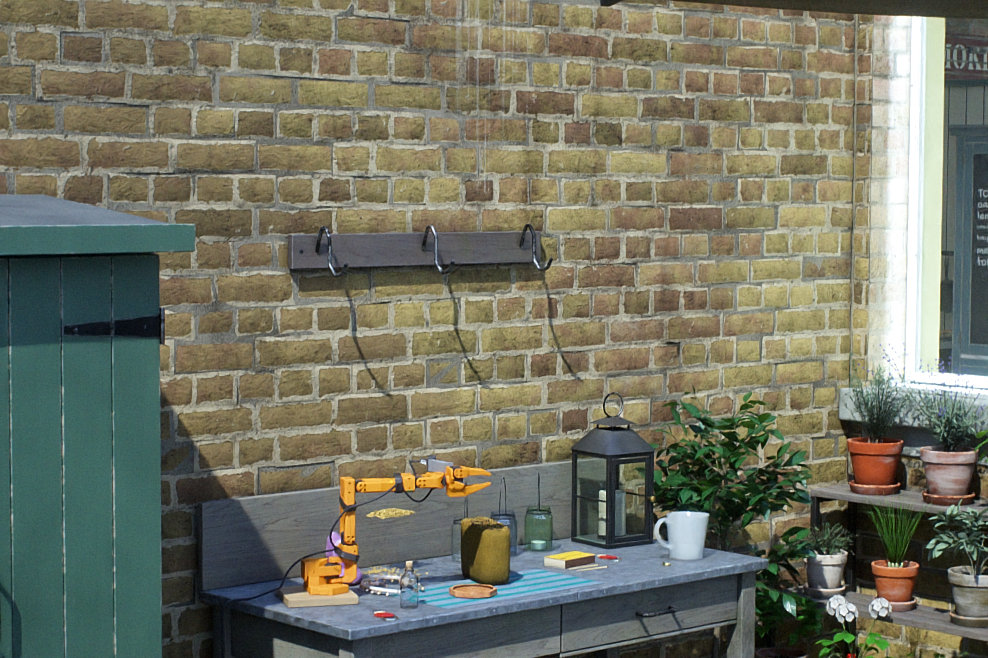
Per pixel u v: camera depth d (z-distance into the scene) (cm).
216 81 477.2
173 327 473.2
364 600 468.5
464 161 526.8
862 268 625.6
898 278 633.8
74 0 451.8
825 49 615.3
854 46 624.0
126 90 461.6
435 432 525.1
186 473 477.9
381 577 485.8
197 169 474.8
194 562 480.1
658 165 571.9
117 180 461.5
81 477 400.3
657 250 573.4
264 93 485.9
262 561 488.2
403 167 513.7
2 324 387.5
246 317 486.1
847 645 630.5
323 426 502.5
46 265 392.9
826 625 630.0
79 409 399.2
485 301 533.5
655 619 502.4
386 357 513.5
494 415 538.3
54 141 450.7
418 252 515.5
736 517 552.4
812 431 620.4
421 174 517.9
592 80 554.0
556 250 549.0
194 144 473.8
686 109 577.8
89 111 456.0
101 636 405.2
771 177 602.9
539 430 548.7
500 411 539.6
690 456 569.9
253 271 486.8
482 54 528.6
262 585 485.1
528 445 546.6
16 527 391.8
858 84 623.8
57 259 394.3
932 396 594.7
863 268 625.3
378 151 508.4
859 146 624.8
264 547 488.3
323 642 451.0
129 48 461.4
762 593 565.5
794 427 615.0
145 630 411.7
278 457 494.2
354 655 441.2
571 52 548.3
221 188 479.4
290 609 458.0
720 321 592.1
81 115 454.8
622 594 494.6
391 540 513.2
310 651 454.7
